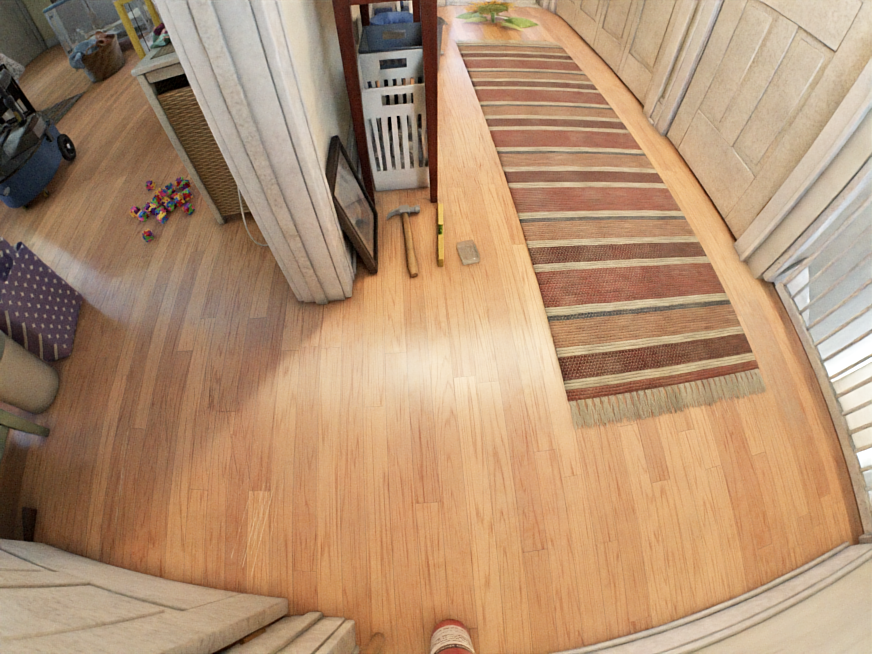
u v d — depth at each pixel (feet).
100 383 3.146
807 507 2.316
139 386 3.135
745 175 3.494
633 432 2.837
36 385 2.801
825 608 1.360
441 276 3.659
